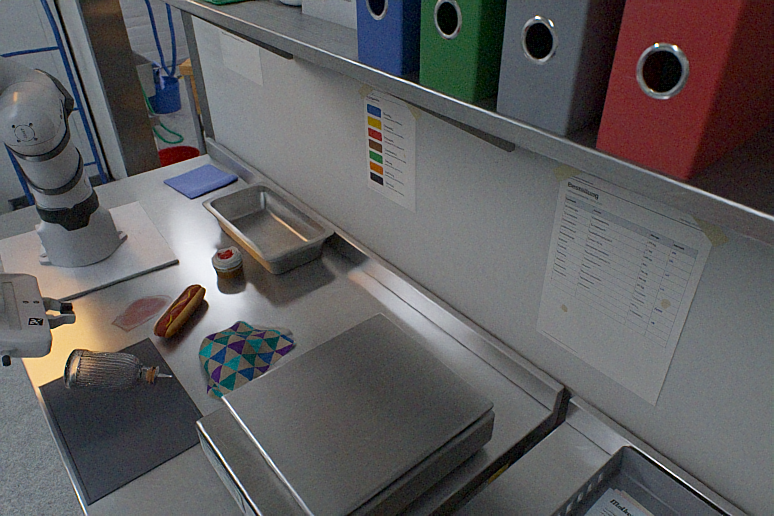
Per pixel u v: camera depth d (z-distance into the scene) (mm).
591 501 800
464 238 1005
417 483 773
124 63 2619
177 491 823
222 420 829
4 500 1779
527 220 871
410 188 1073
